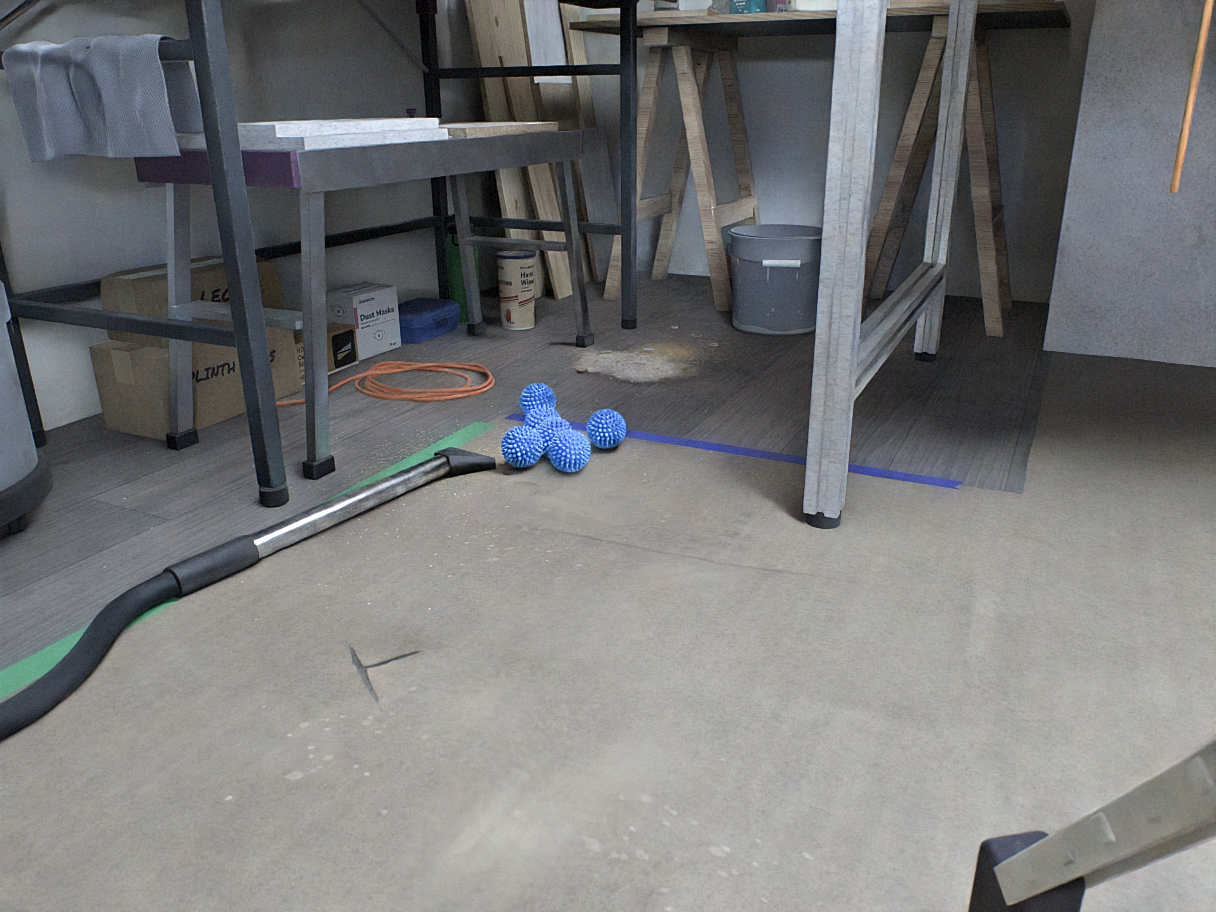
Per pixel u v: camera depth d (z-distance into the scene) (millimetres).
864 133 1114
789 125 2877
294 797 811
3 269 1539
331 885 719
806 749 866
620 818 785
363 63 2322
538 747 872
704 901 702
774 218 2991
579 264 2186
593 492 1435
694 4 2884
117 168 1775
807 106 2835
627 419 1759
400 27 2423
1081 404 1820
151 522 1345
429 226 2545
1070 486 1438
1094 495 1406
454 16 2614
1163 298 2031
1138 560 1209
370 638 1051
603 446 1596
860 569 1195
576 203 2991
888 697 940
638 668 992
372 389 1927
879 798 804
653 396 1893
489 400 1877
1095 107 1972
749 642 1037
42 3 1599
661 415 1780
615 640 1043
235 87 1989
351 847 756
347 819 785
